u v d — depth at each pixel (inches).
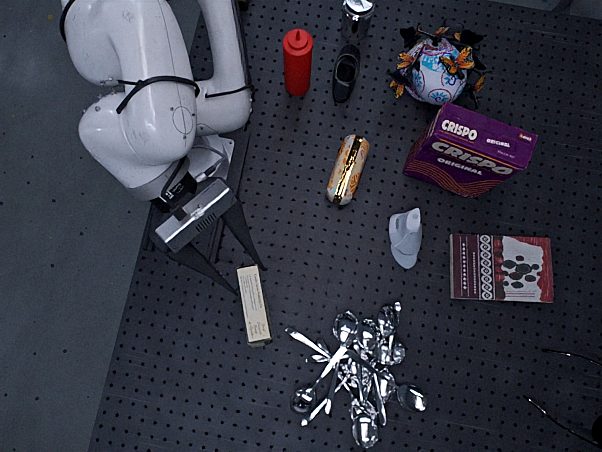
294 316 33.94
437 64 32.14
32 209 66.01
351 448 32.70
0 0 72.06
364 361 31.90
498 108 36.99
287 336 33.68
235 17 21.69
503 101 37.10
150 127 15.94
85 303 63.63
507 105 37.04
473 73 37.53
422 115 36.85
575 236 35.12
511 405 32.87
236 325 33.81
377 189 35.72
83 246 65.07
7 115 68.59
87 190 66.55
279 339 33.64
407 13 38.50
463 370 33.29
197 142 28.15
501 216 35.38
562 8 64.02
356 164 34.07
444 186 34.64
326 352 33.12
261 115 36.79
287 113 36.83
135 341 33.57
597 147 36.42
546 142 36.48
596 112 36.96
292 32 30.82
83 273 64.38
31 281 64.15
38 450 60.17
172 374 33.16
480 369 33.31
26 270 64.42
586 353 33.55
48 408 61.12
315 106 36.95
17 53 70.43
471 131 27.76
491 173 30.09
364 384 32.37
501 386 33.10
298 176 35.99
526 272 33.75
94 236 65.34
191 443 32.76
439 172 32.79
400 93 34.78
